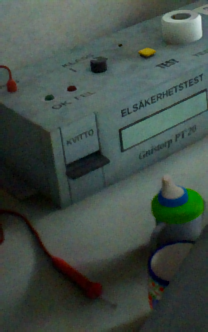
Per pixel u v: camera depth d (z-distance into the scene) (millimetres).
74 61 1348
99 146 1164
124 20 1583
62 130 1109
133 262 999
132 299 926
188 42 1377
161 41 1398
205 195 1138
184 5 1686
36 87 1255
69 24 1495
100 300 930
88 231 1080
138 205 1132
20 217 1131
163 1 1643
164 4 1646
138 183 1193
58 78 1282
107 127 1164
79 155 1140
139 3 1600
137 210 1119
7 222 1121
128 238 1053
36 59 1461
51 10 1460
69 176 1121
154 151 1241
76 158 1138
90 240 1058
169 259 888
